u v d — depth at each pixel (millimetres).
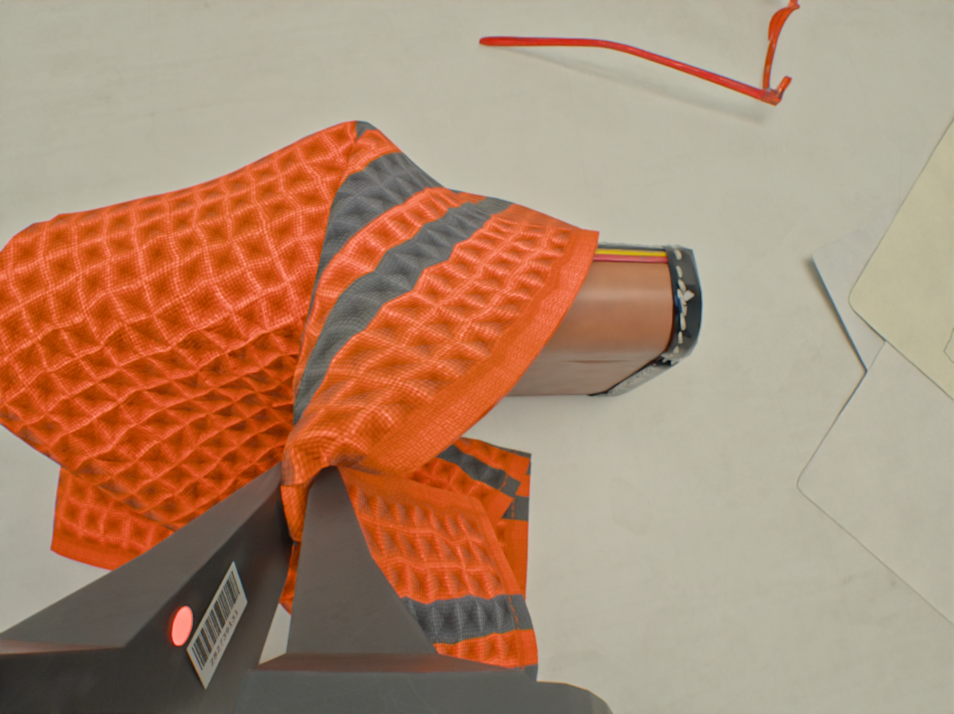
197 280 160
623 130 292
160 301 159
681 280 177
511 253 165
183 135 274
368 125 176
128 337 161
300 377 132
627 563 250
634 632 245
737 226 286
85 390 165
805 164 297
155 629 75
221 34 286
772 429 267
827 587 254
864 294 281
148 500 187
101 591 79
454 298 143
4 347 157
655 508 256
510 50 296
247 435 191
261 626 105
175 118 275
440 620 151
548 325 144
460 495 189
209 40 285
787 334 277
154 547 90
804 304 281
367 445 110
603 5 307
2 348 157
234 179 178
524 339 138
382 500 151
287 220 166
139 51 281
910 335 279
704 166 291
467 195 235
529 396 261
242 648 98
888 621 253
